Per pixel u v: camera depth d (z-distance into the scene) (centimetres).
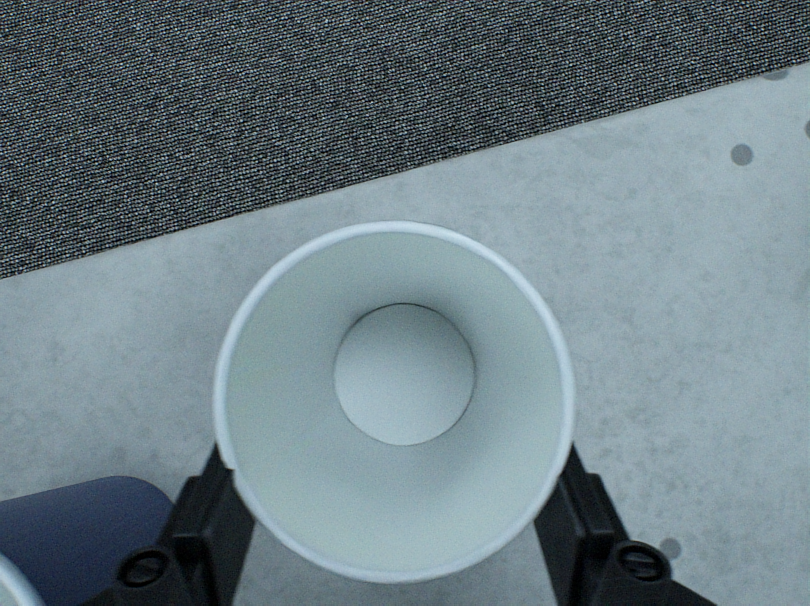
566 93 101.8
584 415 25.4
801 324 25.5
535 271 25.8
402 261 17.7
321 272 16.5
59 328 26.1
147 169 102.3
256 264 26.1
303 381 20.8
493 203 26.1
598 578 12.2
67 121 103.2
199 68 103.3
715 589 24.8
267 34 103.5
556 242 25.9
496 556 25.1
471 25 102.9
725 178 25.9
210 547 12.5
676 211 25.9
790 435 25.2
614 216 25.9
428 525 16.6
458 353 24.8
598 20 102.6
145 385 25.8
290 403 19.2
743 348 25.5
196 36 103.7
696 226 25.8
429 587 25.0
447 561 14.2
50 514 18.3
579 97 101.8
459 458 20.8
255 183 101.8
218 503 13.2
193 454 25.6
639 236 25.8
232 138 102.4
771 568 24.8
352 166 101.7
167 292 26.1
